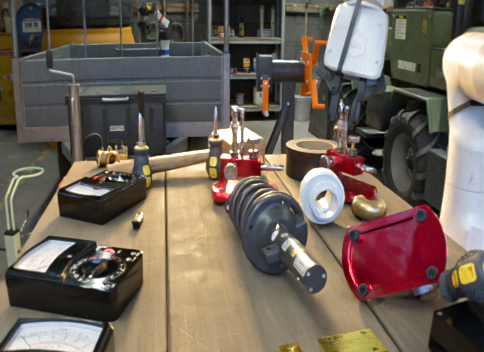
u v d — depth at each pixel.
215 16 6.064
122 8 4.602
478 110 0.917
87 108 2.363
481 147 0.875
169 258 0.615
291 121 2.759
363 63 0.795
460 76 0.888
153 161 0.908
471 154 0.885
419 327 0.476
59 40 4.436
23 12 5.144
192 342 0.454
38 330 0.407
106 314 0.477
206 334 0.466
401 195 3.187
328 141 0.975
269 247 0.529
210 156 0.902
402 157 3.325
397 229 0.515
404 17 3.469
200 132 2.880
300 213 0.574
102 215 0.704
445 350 0.413
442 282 0.458
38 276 0.485
